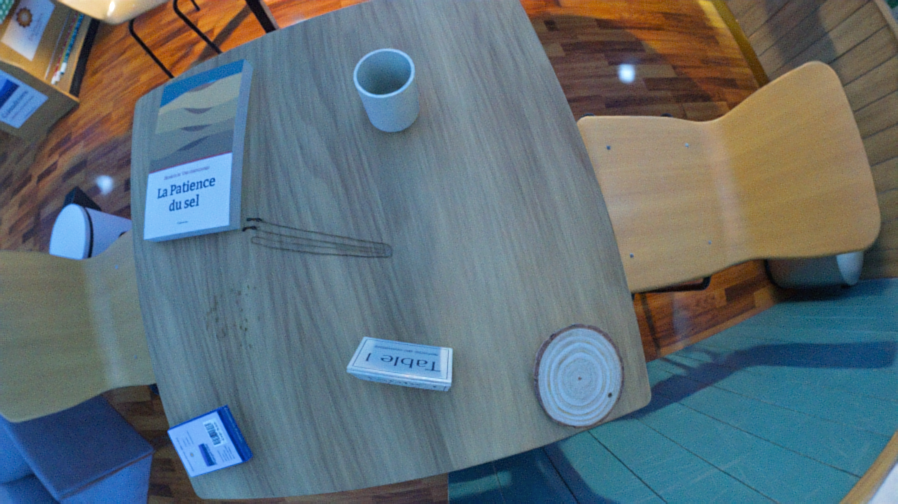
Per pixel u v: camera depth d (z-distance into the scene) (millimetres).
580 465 626
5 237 1153
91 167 1185
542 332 400
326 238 409
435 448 388
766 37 1045
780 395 531
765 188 604
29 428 443
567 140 421
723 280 1148
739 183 674
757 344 853
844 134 376
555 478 607
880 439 219
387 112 368
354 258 407
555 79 429
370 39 434
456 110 424
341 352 398
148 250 407
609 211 709
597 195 415
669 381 886
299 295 403
